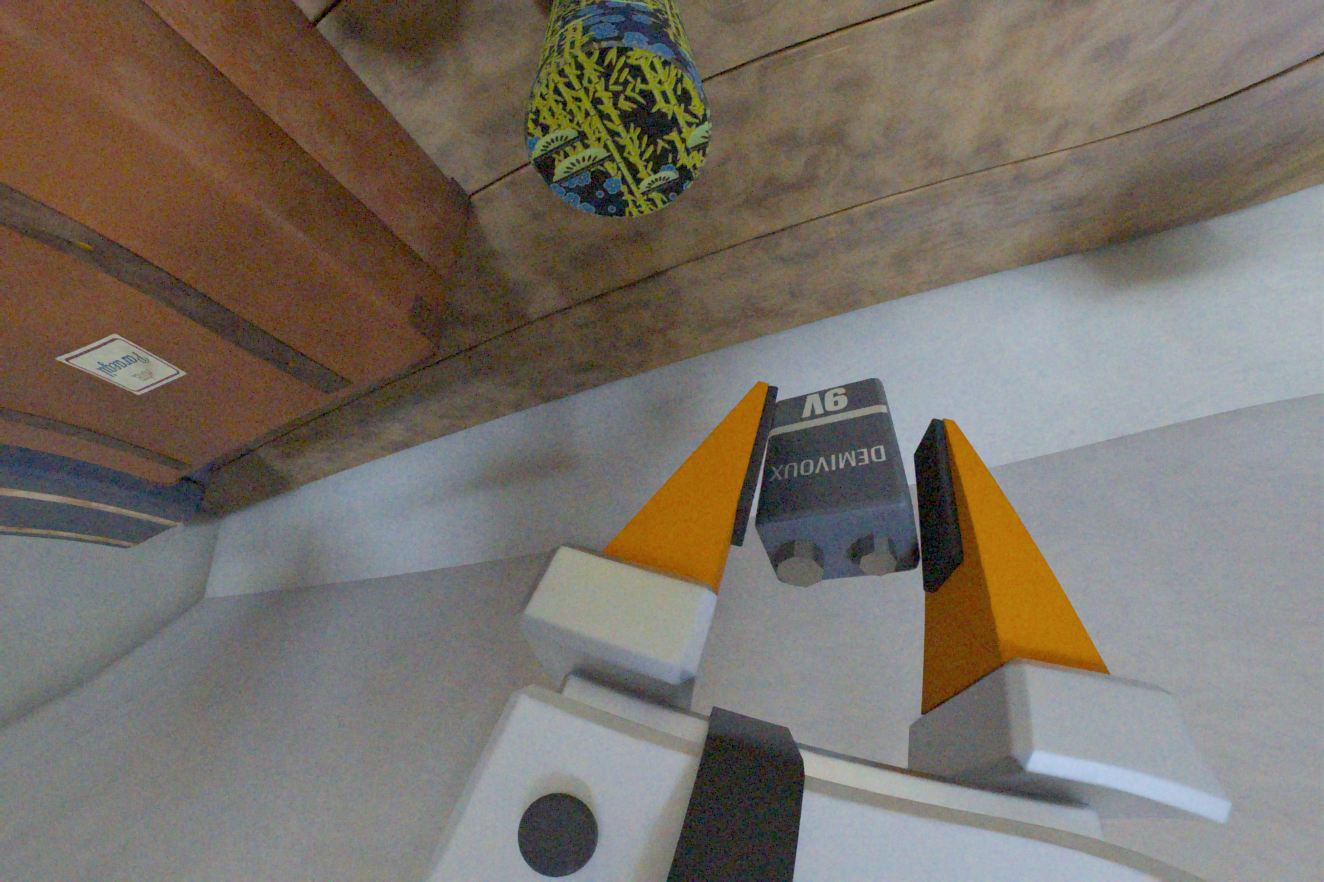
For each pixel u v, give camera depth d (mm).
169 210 163
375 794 281
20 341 220
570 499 559
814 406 98
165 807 316
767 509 78
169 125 139
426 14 217
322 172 208
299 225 193
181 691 508
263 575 797
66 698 621
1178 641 186
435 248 290
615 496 534
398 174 264
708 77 274
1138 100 267
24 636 628
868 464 75
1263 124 288
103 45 127
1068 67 250
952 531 63
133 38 134
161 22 142
